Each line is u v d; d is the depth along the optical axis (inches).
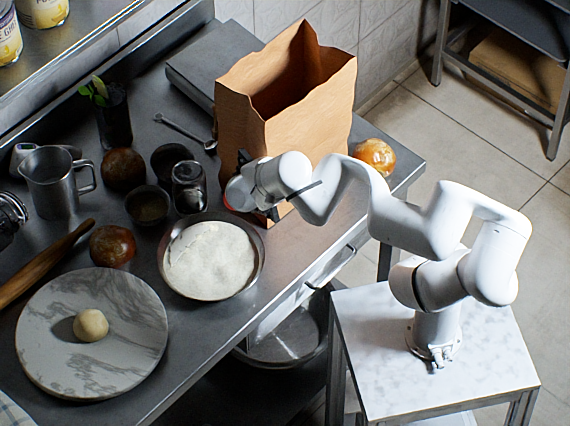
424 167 115.43
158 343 102.19
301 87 112.71
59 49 95.18
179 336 104.23
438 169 158.98
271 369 130.64
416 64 169.62
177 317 105.31
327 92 103.58
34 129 113.88
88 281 105.76
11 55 93.81
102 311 104.01
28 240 110.02
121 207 112.10
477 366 109.41
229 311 105.64
